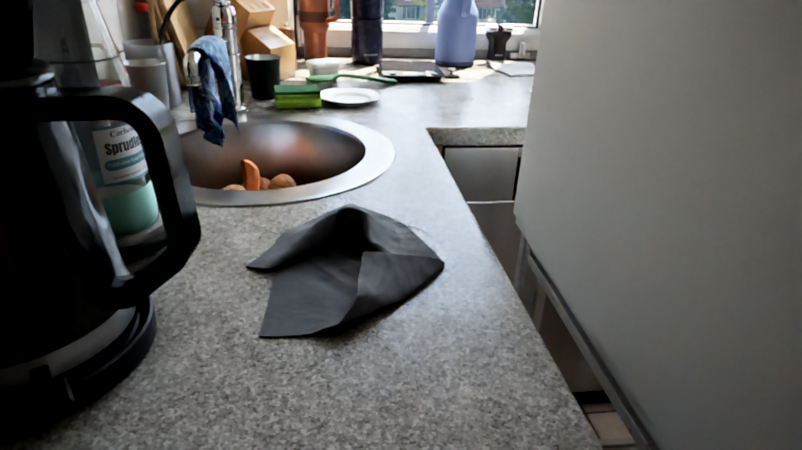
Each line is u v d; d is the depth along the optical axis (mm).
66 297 355
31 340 344
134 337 412
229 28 1002
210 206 672
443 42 1572
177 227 359
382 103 1176
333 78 1250
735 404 379
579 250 631
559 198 688
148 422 364
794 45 326
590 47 597
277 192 713
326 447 351
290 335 450
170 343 437
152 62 1004
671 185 451
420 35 1694
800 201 323
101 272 381
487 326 473
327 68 1326
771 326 346
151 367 412
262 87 1150
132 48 1011
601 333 579
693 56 421
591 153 597
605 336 570
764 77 350
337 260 560
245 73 1331
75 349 367
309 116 1051
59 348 358
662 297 466
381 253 546
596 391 1559
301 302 493
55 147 339
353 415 376
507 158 1095
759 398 357
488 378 414
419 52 1738
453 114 1115
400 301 503
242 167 918
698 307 418
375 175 781
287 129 1026
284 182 931
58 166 342
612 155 550
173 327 456
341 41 1673
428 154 882
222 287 513
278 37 1339
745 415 370
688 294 430
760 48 353
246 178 914
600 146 576
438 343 450
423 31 1692
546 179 732
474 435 364
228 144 1004
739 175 373
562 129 676
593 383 1434
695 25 418
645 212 491
